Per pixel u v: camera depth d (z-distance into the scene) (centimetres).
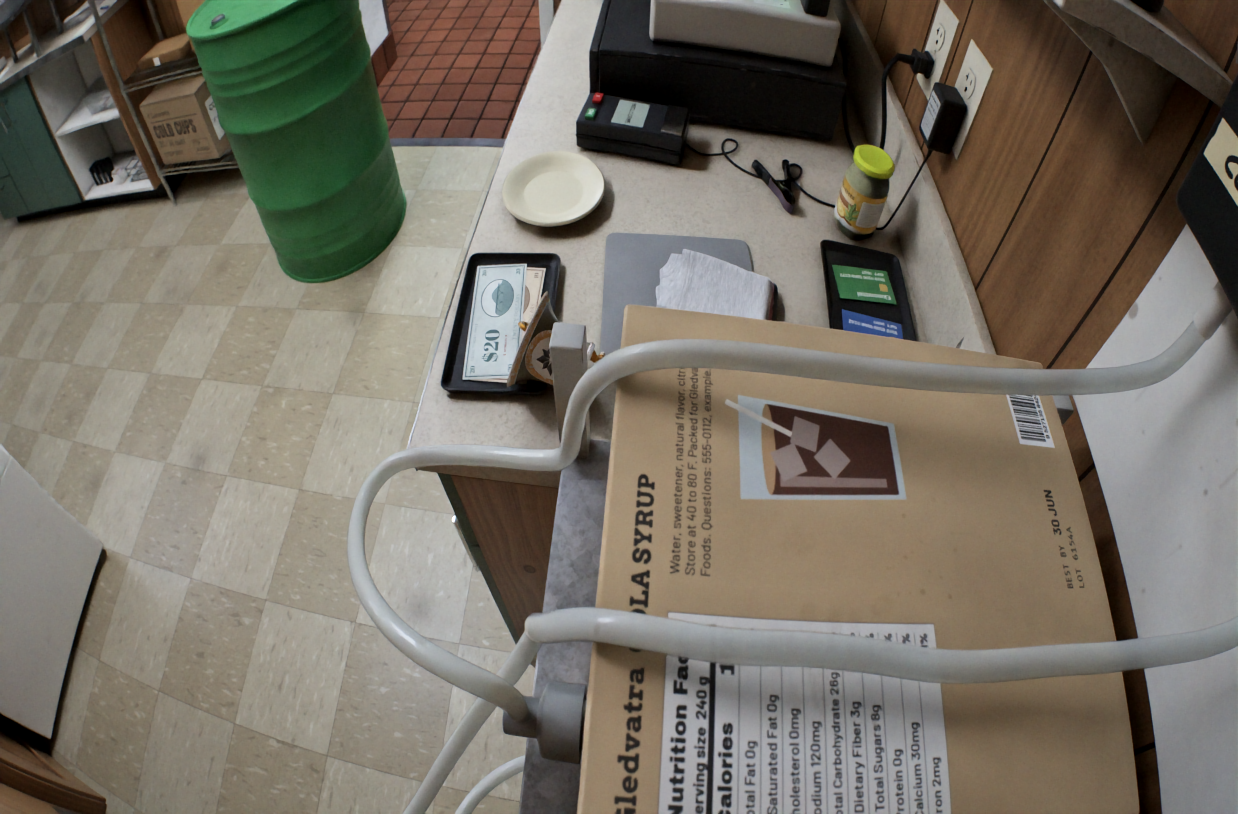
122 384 167.9
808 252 74.9
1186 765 21.2
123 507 144.1
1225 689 19.5
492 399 60.9
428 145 237.6
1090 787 20.1
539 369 56.7
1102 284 38.3
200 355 175.8
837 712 22.6
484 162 231.5
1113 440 32.8
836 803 20.7
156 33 186.5
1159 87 28.2
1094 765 20.6
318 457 158.6
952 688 23.0
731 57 81.4
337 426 164.3
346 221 182.7
